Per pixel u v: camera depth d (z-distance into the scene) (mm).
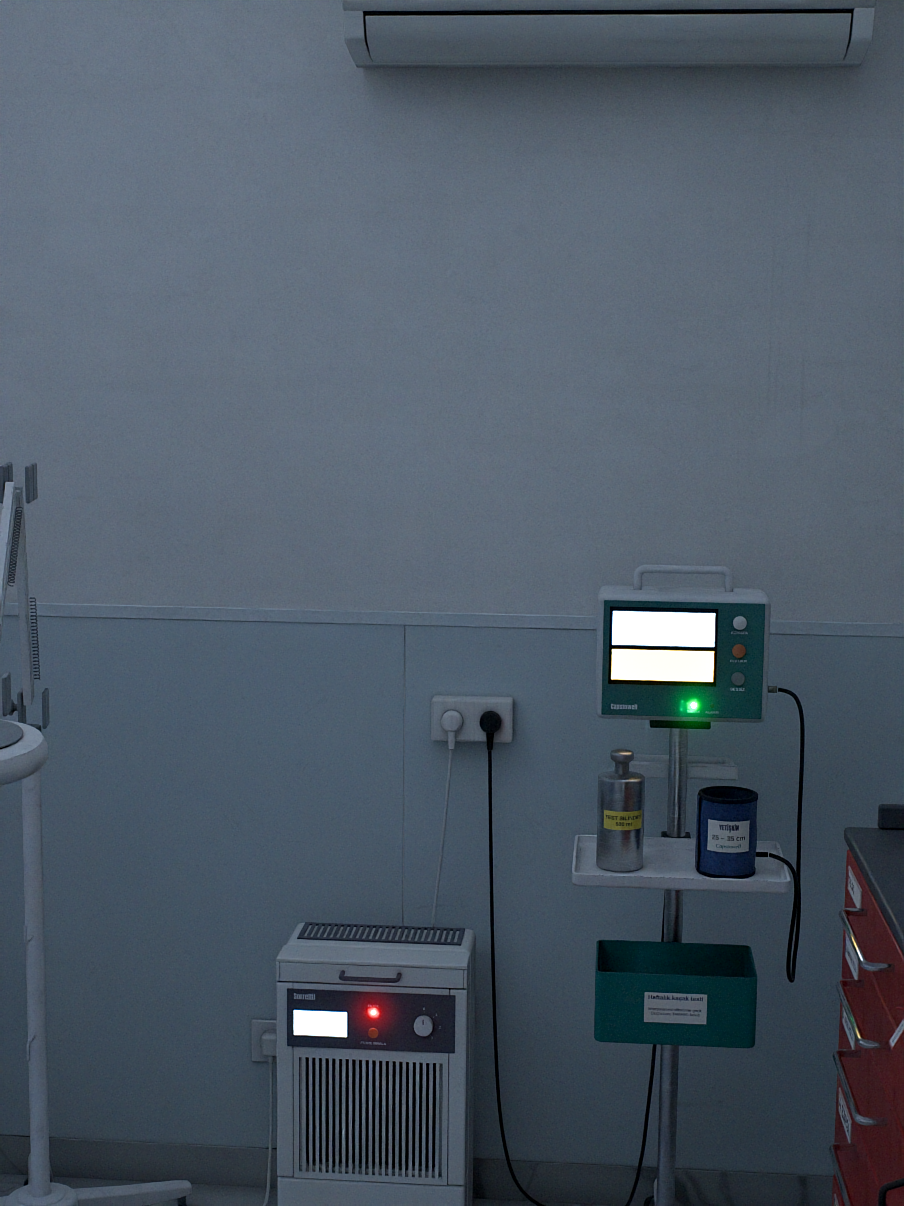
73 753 3492
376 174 3287
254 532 3400
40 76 3316
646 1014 2951
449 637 3393
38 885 3145
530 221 3274
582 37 3059
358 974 3227
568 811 3420
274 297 3335
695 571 3011
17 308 3381
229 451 3383
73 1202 3229
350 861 3472
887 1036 2285
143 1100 3580
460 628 3389
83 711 3478
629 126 3235
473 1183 3537
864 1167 2442
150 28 3286
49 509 3430
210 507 3401
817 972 3421
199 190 3319
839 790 3368
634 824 2922
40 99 3322
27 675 3071
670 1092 3143
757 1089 3464
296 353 3346
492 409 3328
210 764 3470
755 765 3376
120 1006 3556
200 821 3488
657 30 3041
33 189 3346
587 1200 3521
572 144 3248
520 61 3158
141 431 3392
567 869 3436
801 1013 3435
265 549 3403
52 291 3370
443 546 3372
